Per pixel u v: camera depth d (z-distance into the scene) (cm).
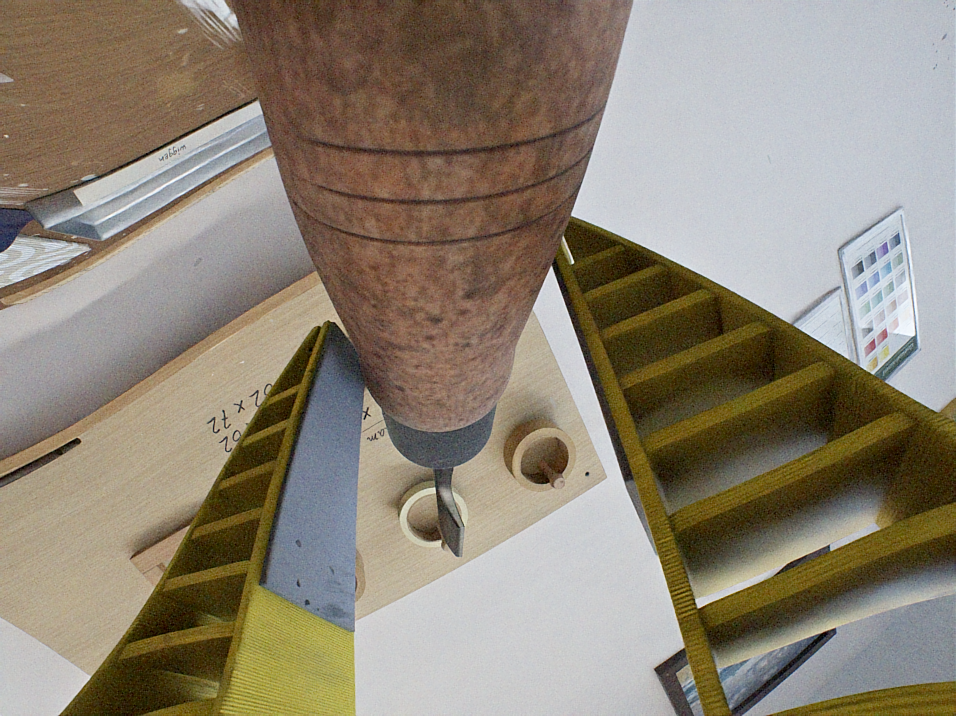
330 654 5.8
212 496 6.9
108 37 21.0
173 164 34.3
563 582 85.3
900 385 110.7
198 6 21.6
